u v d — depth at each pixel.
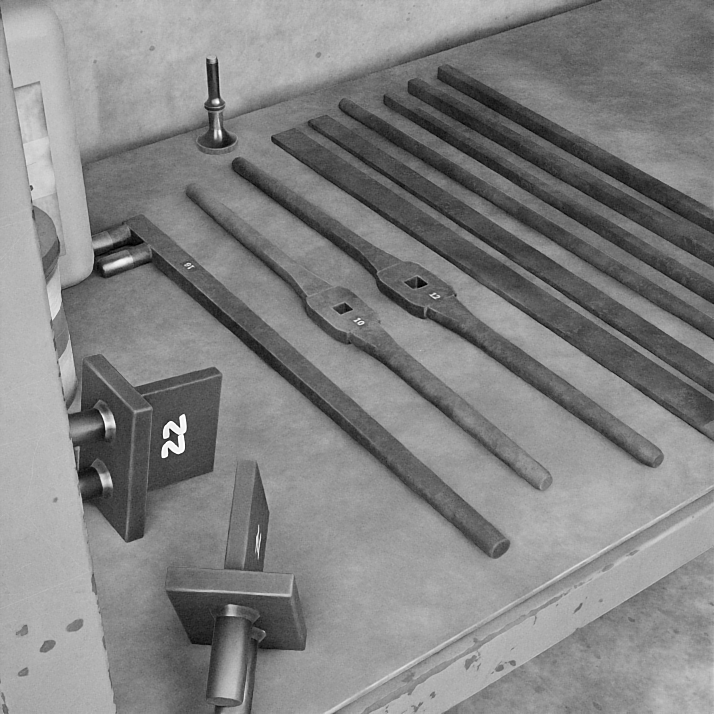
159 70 1.180
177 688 0.679
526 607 0.732
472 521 0.759
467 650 0.708
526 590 0.734
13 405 0.442
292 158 1.119
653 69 1.258
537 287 0.957
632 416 0.852
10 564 0.476
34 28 0.839
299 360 0.874
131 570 0.744
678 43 1.305
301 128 1.161
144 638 0.705
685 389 0.865
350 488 0.798
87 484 0.749
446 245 1.001
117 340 0.915
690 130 1.161
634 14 1.361
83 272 0.953
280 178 1.092
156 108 1.197
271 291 0.963
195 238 1.019
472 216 1.036
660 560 0.790
